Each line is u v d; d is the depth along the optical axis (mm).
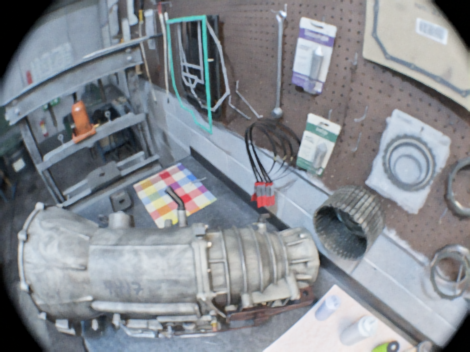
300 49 535
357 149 577
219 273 631
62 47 2692
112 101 2588
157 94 1712
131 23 1456
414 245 518
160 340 711
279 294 659
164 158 2313
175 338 724
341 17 420
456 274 399
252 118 882
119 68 1081
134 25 1462
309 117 616
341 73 509
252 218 1189
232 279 636
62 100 3260
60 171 3028
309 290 704
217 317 707
